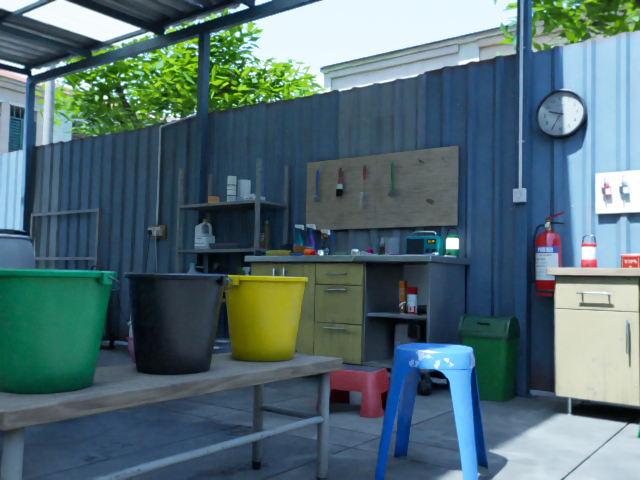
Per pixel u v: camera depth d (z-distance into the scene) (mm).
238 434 2776
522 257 3946
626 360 3166
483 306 4201
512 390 3789
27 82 7527
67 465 2280
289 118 5283
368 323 4082
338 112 4990
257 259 4547
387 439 2180
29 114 7480
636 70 3745
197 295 1697
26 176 7437
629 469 2396
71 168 7090
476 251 4253
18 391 1380
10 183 7843
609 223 3778
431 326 3804
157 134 6267
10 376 1382
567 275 3399
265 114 5437
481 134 4283
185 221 5940
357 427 2959
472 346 3788
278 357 2011
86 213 6842
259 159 4895
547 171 4009
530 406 3583
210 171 5795
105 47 6837
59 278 1376
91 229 6812
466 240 4280
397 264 4404
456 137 4389
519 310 3937
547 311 3957
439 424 3064
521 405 3606
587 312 3285
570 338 3326
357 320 4055
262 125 5426
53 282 1372
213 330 1767
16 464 1254
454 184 4331
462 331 3819
